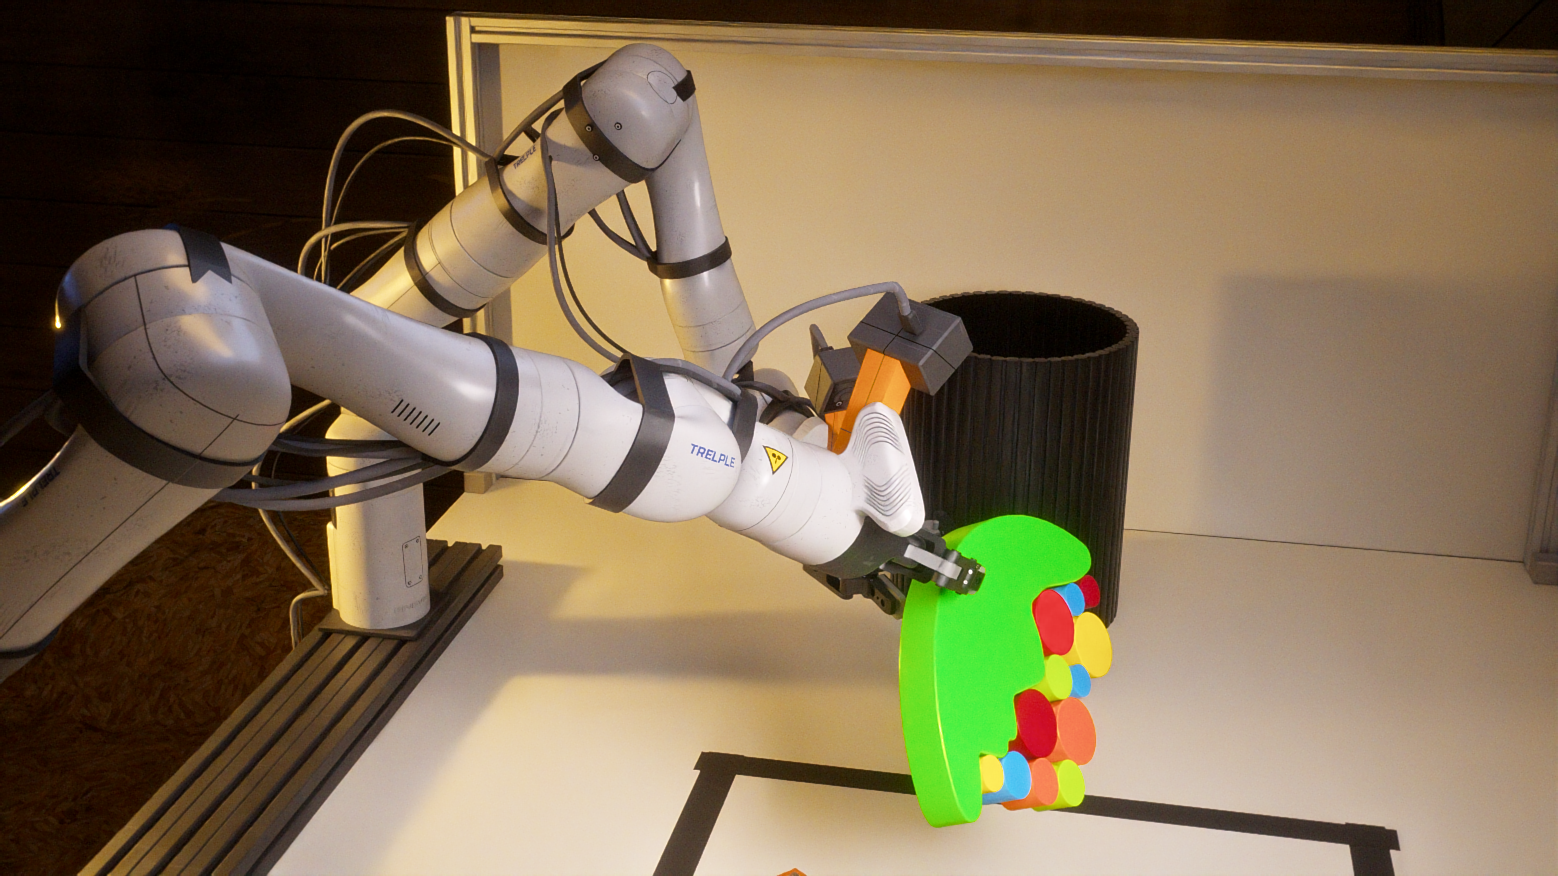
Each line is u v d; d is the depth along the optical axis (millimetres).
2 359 4063
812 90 2168
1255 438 2210
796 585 2126
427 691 1890
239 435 861
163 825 1586
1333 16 3252
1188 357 2192
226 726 1741
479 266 1681
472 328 2328
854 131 2175
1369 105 2054
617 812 1683
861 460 1212
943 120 2150
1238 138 2093
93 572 901
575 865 1605
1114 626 2036
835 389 1532
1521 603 2097
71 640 3711
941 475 1939
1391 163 2071
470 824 1664
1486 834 1662
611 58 1595
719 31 2134
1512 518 2184
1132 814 1686
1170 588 2126
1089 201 2150
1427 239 2092
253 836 1571
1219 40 2058
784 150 2199
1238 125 2089
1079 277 2183
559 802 1698
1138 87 2095
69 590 903
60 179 3881
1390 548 2225
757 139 2201
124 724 3568
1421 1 2903
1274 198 2109
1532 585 2141
